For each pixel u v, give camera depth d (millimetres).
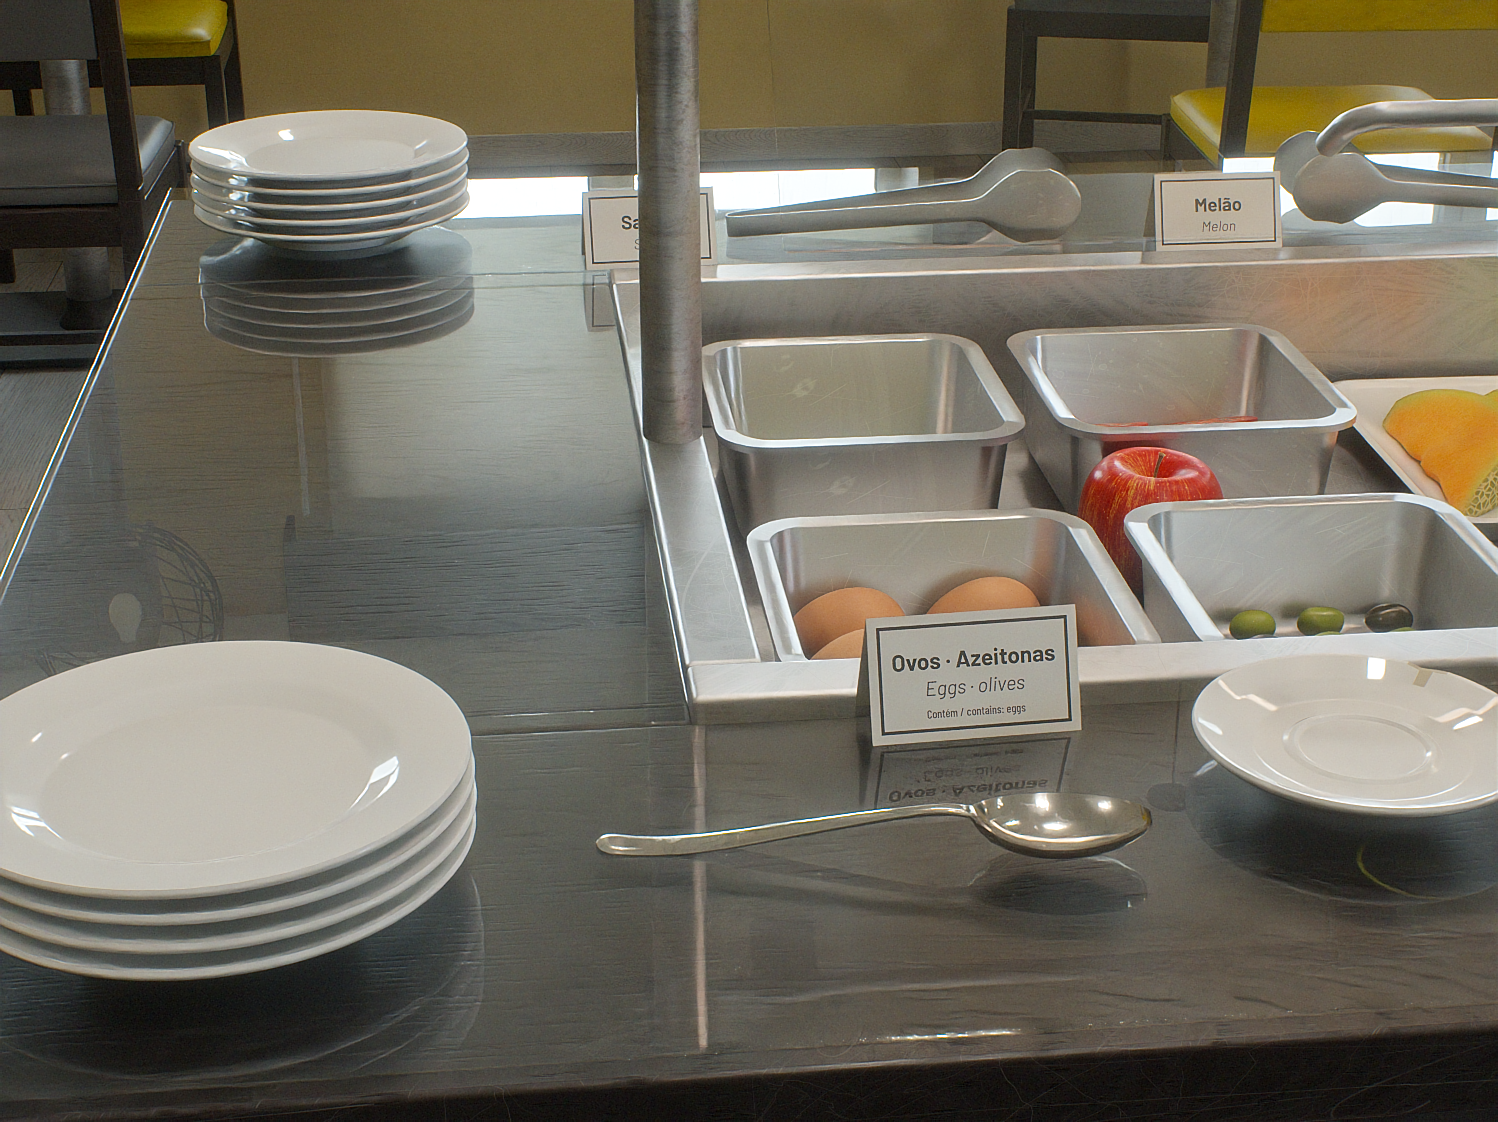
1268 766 841
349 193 1420
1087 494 1211
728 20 5237
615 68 5251
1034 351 1396
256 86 5182
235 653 843
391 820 735
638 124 1103
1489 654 942
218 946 704
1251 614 1150
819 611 1106
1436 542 1148
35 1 3239
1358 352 1469
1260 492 1280
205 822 751
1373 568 1171
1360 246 1467
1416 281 1455
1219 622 1171
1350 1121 764
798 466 1243
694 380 1149
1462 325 1469
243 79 5173
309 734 805
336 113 1562
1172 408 1419
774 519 1256
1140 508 1152
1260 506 1155
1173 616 1092
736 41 5257
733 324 1418
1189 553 1158
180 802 763
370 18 5152
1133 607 1048
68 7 3247
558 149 5291
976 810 805
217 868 712
